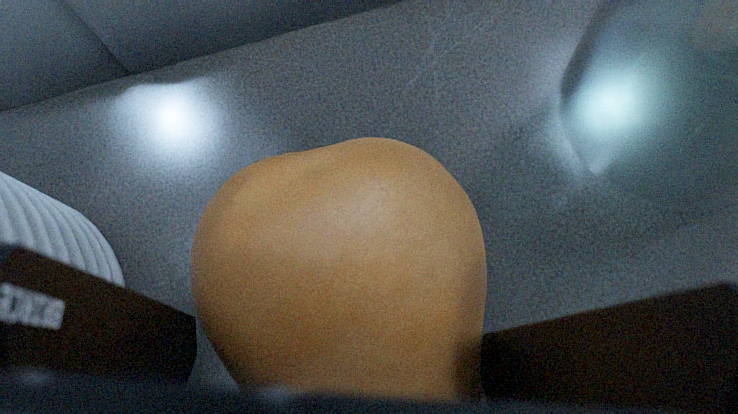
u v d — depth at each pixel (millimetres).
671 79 181
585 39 190
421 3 203
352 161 121
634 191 171
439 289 114
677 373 63
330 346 110
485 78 190
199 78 205
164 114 202
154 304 107
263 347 114
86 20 216
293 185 121
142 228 189
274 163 129
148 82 208
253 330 114
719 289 57
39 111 210
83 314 76
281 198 119
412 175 121
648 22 189
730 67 180
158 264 184
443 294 115
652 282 162
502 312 165
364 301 109
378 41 200
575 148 178
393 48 199
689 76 181
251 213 119
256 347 115
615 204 171
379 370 111
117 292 88
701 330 59
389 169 120
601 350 80
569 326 91
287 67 202
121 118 204
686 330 62
